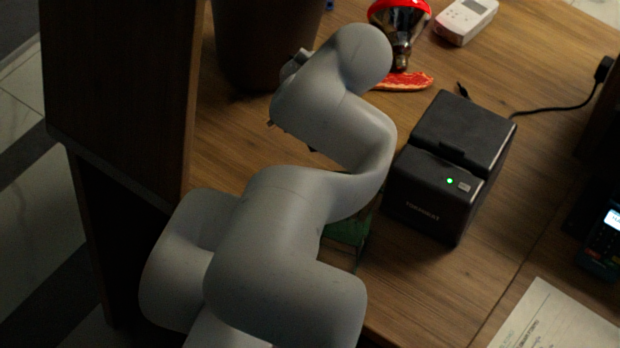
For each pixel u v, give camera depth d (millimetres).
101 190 1697
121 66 1261
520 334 1324
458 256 1402
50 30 1314
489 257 1405
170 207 1386
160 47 1188
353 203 892
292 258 769
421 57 1669
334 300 751
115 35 1229
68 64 1336
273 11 1393
